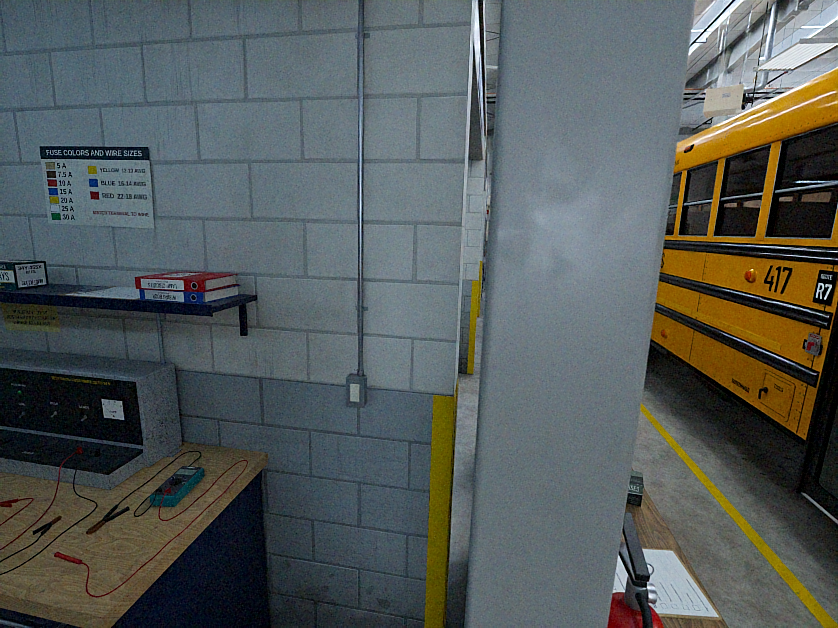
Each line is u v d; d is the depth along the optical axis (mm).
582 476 580
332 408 1599
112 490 1414
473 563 639
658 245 508
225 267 1563
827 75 2532
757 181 6636
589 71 485
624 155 495
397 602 1720
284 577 1797
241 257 1544
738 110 9370
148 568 1096
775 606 2038
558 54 487
